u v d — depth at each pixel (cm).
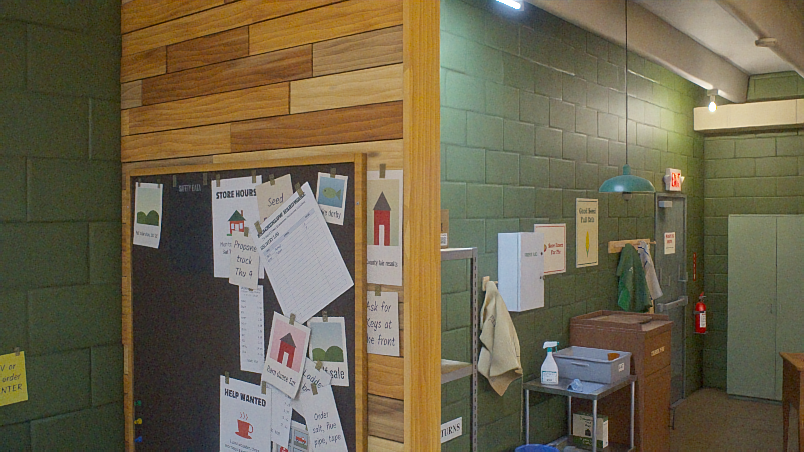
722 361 770.6
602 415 490.2
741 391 715.8
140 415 236.7
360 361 176.4
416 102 170.8
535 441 480.0
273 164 194.5
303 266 188.3
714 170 774.1
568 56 515.0
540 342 484.1
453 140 401.7
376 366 176.2
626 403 492.3
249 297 201.8
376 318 175.7
